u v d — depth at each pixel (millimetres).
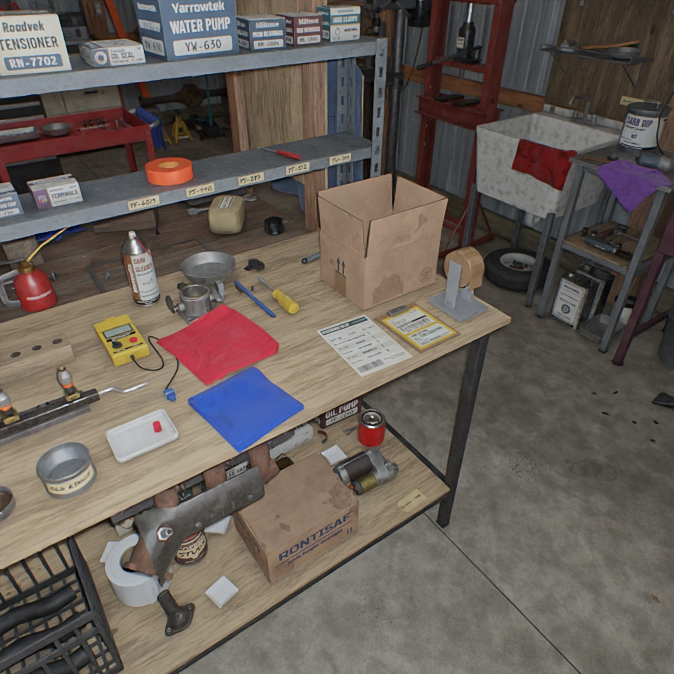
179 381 1148
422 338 1269
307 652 1537
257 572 1499
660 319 2628
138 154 5144
